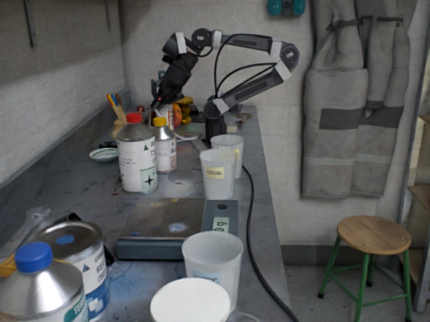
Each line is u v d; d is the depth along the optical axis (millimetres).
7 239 864
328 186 1984
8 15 950
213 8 1805
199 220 821
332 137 1881
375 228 1795
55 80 1194
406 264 1738
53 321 446
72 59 1316
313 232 2175
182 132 1559
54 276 460
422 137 1958
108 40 1681
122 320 634
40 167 1062
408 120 1933
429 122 1776
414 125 1918
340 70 1762
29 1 1025
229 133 1534
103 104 1619
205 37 1235
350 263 2229
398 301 1967
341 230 1785
